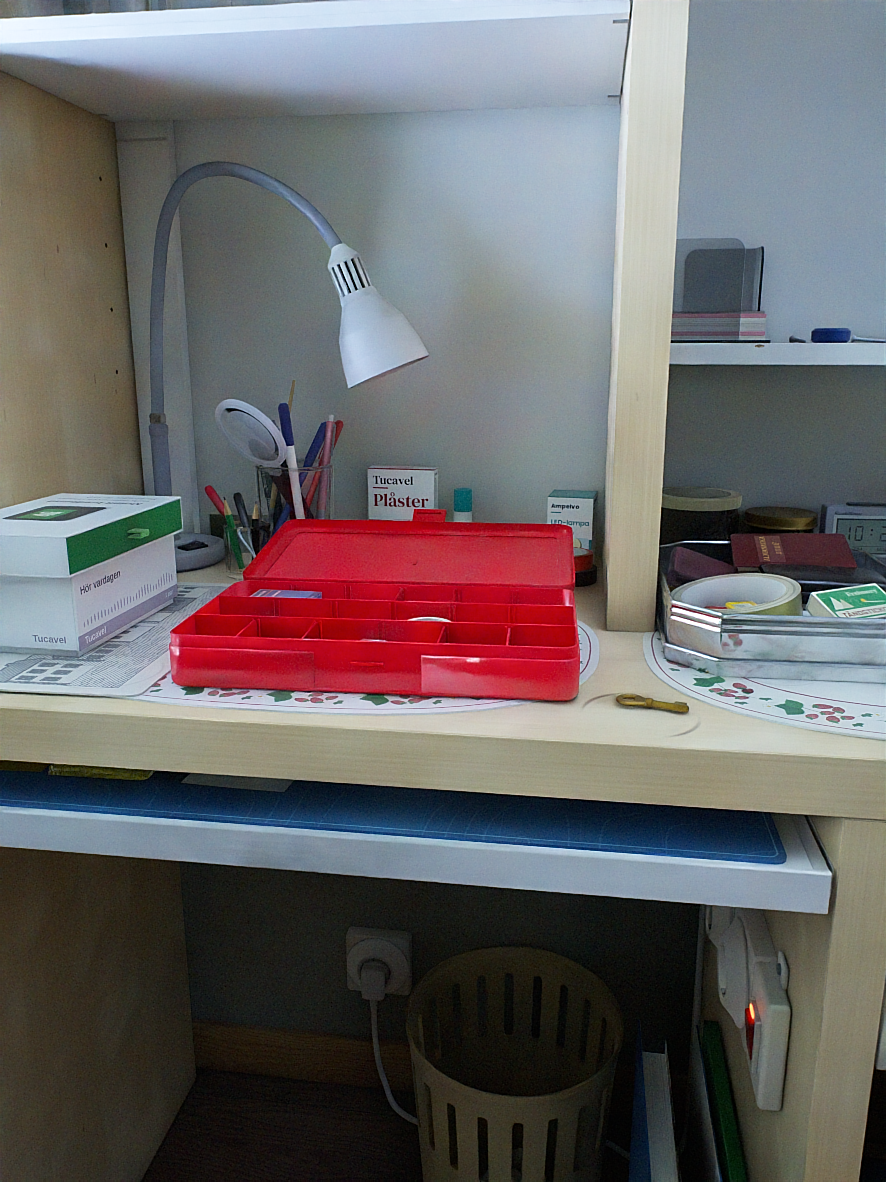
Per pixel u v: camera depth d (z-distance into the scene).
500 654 0.593
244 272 1.001
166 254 0.912
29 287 0.835
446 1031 1.108
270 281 0.999
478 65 0.767
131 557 0.741
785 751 0.528
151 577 0.775
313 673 0.609
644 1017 1.188
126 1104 1.076
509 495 1.017
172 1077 1.200
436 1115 0.956
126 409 1.019
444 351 0.990
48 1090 0.913
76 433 0.921
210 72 0.786
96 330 0.951
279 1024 1.273
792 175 0.886
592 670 0.656
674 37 0.642
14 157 0.807
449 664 0.597
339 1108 1.231
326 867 0.584
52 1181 0.926
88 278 0.933
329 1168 1.141
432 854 0.571
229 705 0.592
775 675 0.637
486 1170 1.134
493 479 1.016
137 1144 1.108
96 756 0.593
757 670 0.638
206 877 1.233
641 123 0.658
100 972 1.006
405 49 0.725
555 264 0.953
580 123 0.918
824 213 0.890
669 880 0.552
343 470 1.038
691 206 0.905
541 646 0.641
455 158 0.942
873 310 0.904
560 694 0.594
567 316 0.963
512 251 0.956
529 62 0.758
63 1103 0.941
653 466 0.714
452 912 1.192
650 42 0.645
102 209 0.954
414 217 0.962
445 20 0.663
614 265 0.924
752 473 0.957
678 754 0.536
